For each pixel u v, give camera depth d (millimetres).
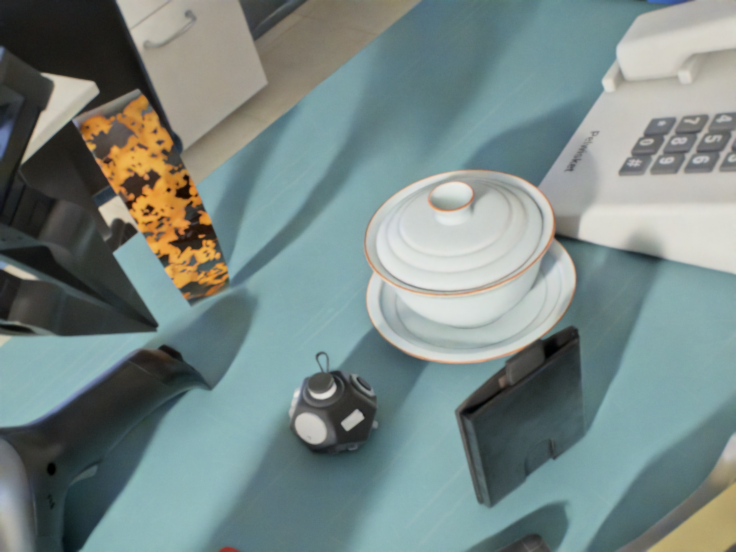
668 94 616
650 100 620
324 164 706
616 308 556
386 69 767
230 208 699
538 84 708
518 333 545
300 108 760
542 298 560
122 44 1333
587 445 501
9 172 361
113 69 1348
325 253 644
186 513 533
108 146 514
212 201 709
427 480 511
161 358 548
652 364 525
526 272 515
